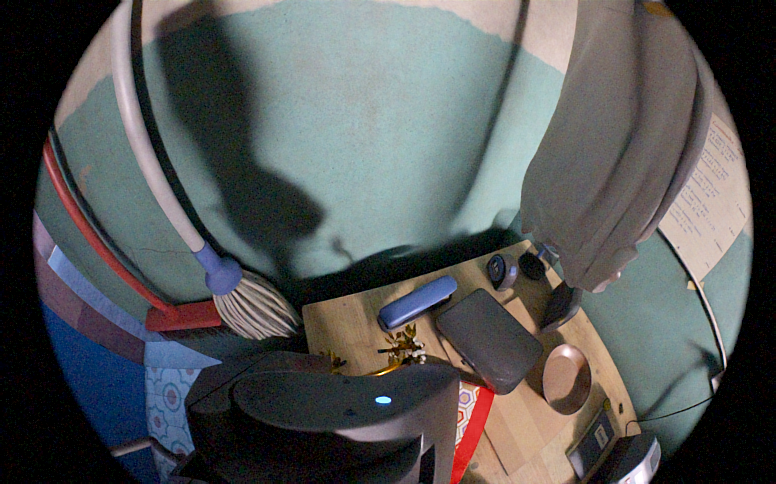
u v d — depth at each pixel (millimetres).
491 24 155
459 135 285
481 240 577
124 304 211
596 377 228
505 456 158
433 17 143
